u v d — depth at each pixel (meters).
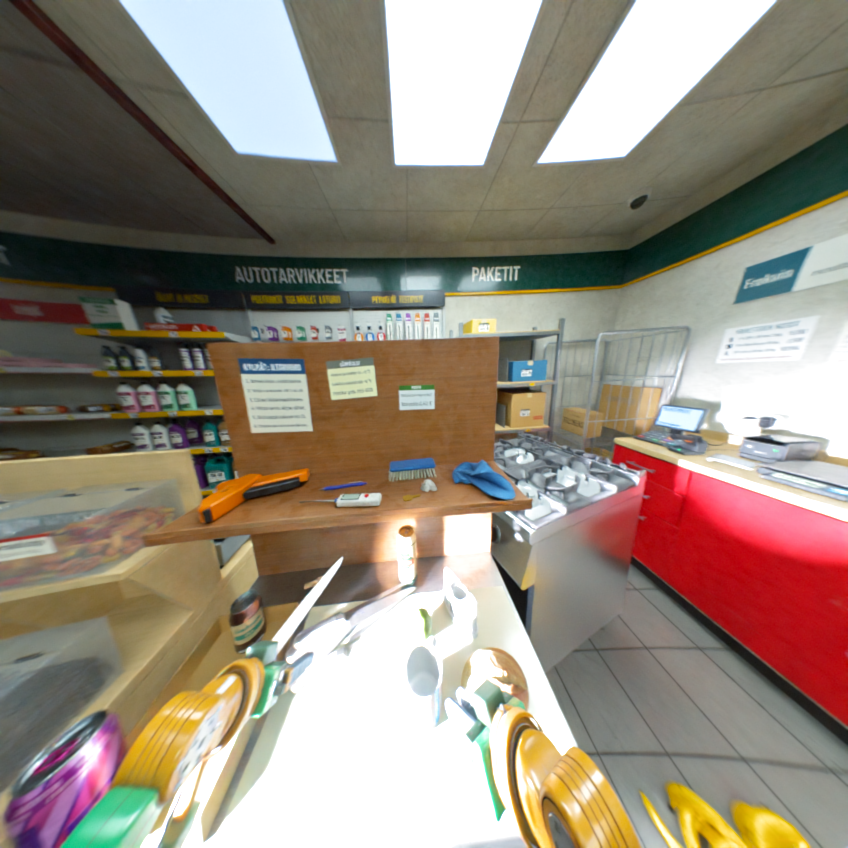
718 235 1.686
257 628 0.585
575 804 0.191
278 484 0.605
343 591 0.717
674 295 1.919
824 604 1.056
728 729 1.098
